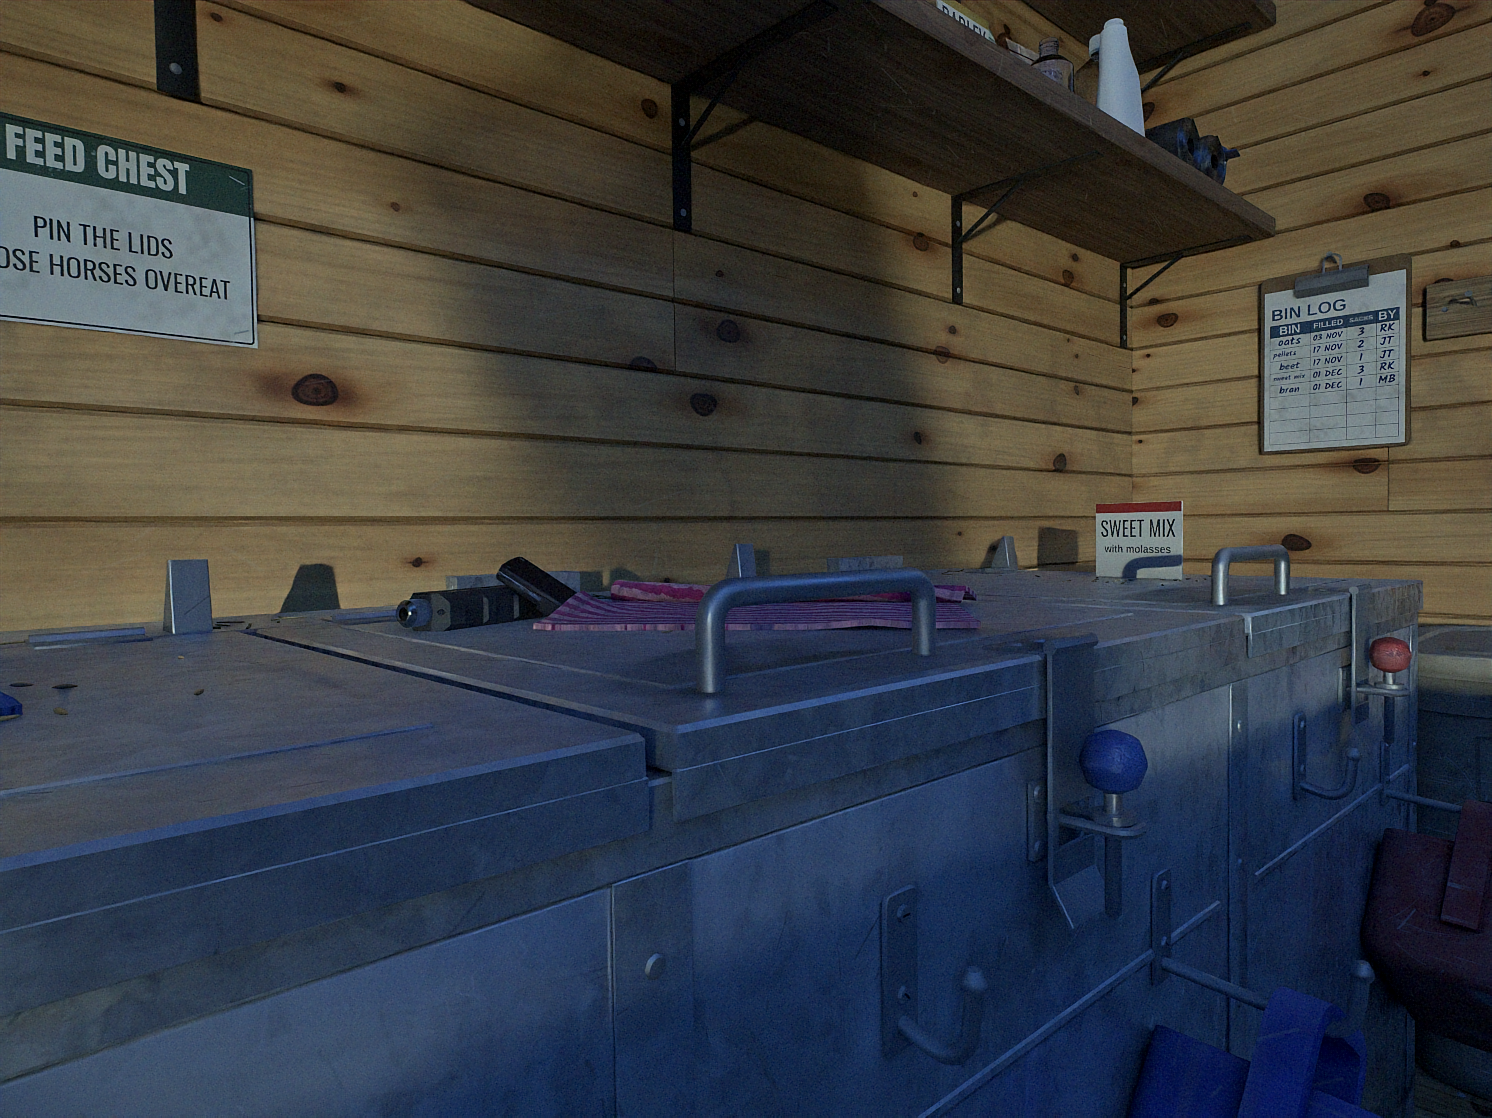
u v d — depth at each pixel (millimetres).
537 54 971
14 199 680
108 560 723
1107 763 449
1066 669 471
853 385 1318
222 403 776
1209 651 610
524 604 672
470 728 310
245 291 785
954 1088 432
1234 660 639
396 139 872
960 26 1022
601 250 1028
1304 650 758
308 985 237
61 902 195
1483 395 1493
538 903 279
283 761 269
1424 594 1558
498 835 264
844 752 364
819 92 1114
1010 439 1600
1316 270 1642
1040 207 1528
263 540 798
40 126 690
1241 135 1742
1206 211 1559
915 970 405
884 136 1242
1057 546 1713
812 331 1259
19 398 685
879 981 394
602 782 287
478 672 435
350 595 849
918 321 1419
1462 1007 864
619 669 428
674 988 315
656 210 1079
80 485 710
